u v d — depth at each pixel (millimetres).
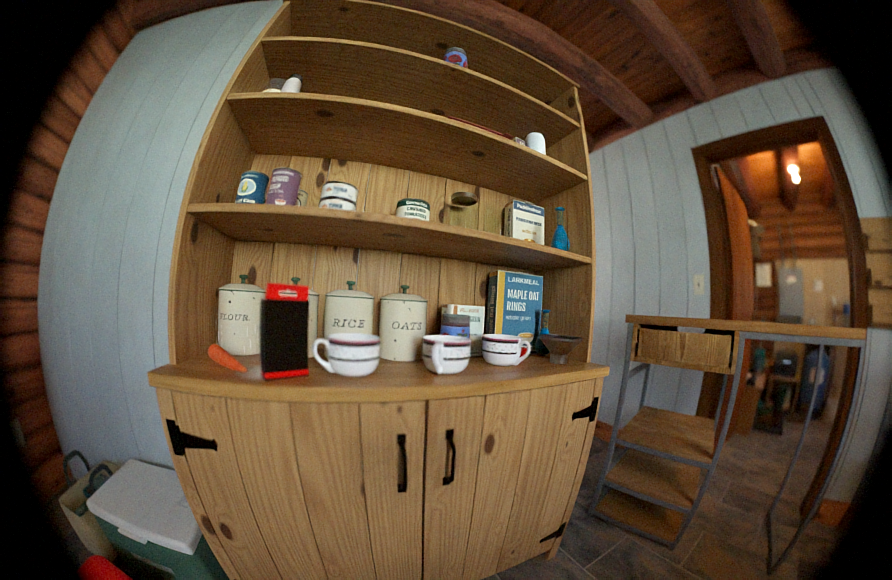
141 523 192
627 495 920
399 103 697
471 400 510
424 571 481
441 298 848
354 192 524
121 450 362
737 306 1014
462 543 520
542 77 713
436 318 844
